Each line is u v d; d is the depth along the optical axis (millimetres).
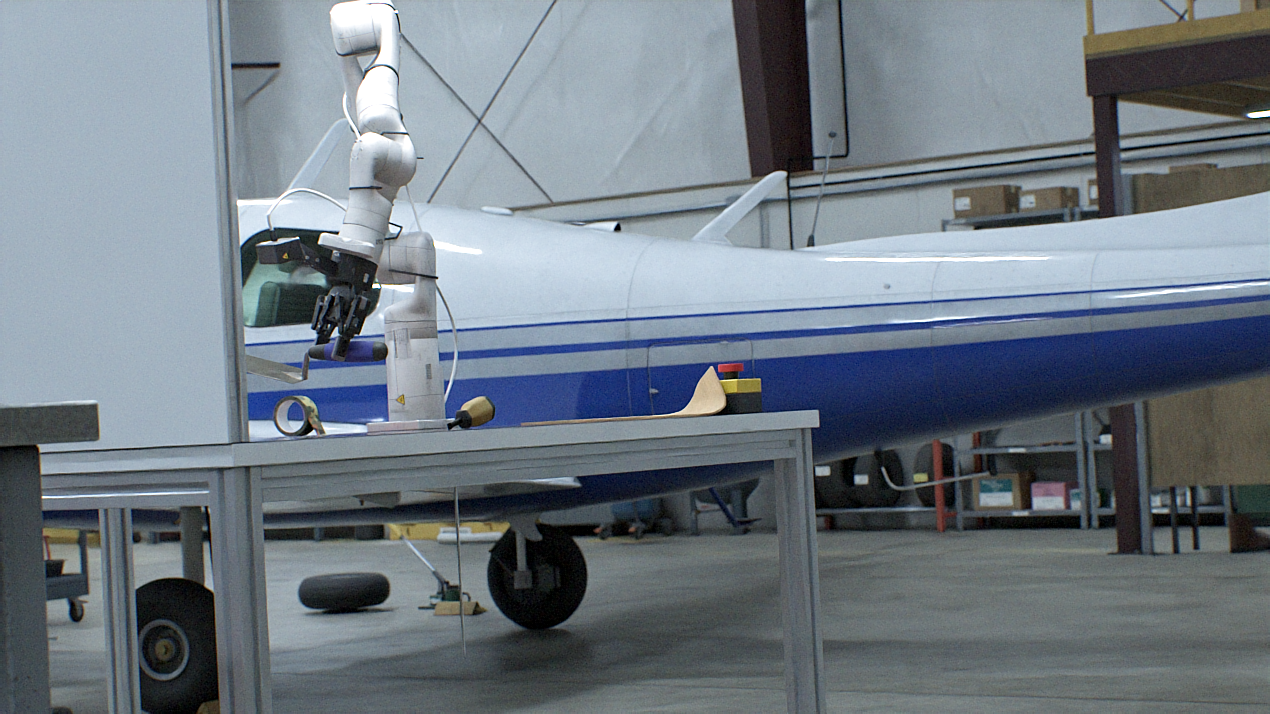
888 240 8444
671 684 8082
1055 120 17158
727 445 3827
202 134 2991
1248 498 14839
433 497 8385
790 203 17433
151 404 3051
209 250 2987
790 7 18209
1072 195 15947
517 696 7971
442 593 11896
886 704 7257
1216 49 12763
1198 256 7925
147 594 7810
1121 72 13087
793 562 3979
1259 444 12616
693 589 12251
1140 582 11224
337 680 8771
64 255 3142
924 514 16874
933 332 8044
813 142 18368
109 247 3092
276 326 8692
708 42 18907
